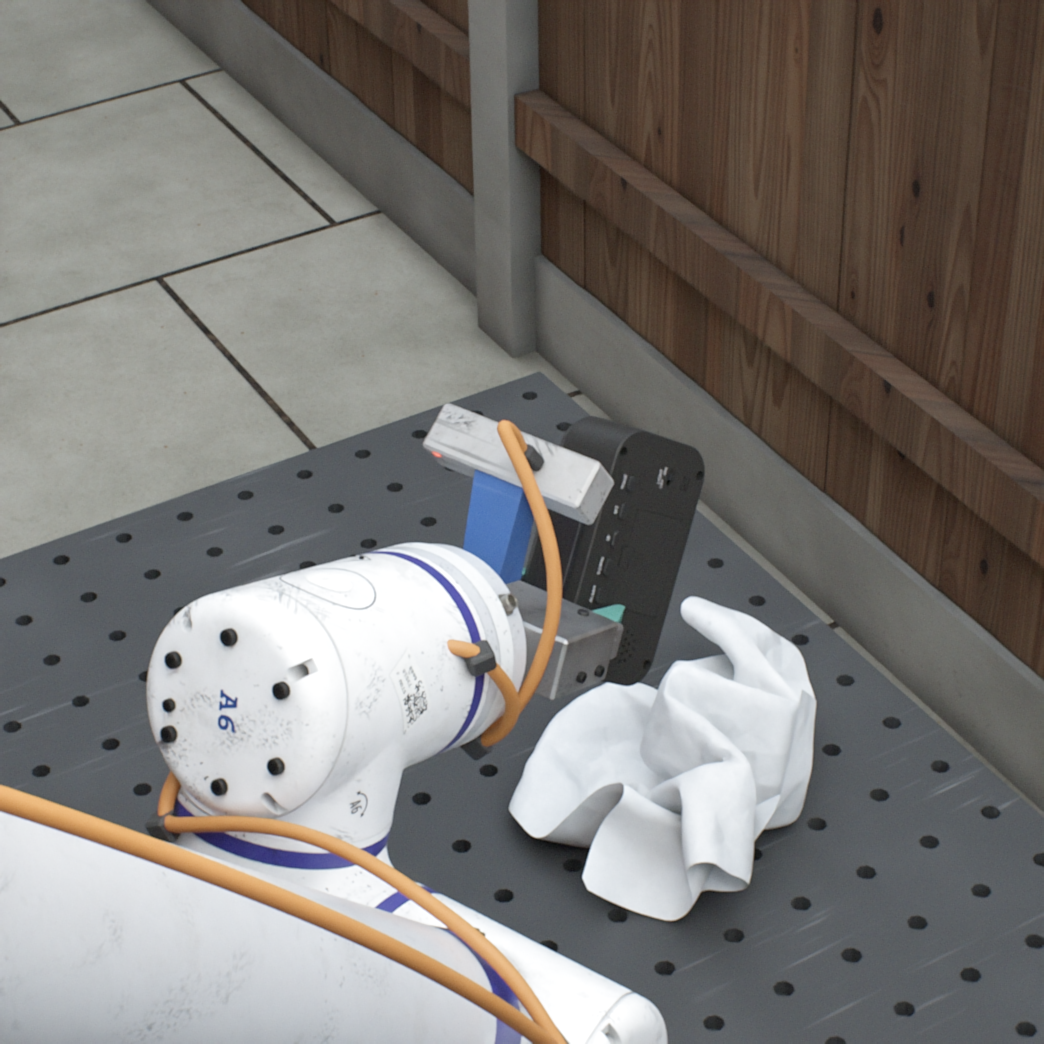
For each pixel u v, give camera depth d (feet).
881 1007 4.619
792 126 8.914
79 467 10.686
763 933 4.784
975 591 8.842
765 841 4.993
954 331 8.434
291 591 3.412
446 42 10.972
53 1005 2.278
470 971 3.132
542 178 10.831
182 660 3.403
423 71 11.266
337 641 3.364
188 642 3.392
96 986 2.326
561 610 3.942
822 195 8.887
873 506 9.277
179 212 12.509
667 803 4.840
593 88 10.167
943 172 8.190
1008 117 7.786
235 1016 2.563
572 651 3.837
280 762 3.327
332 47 12.455
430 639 3.530
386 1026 2.869
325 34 12.469
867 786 5.120
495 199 10.952
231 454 10.745
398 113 11.991
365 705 3.376
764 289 9.219
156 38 14.208
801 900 4.871
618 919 4.867
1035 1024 4.573
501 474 3.799
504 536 3.825
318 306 11.734
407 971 2.942
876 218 8.639
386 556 3.658
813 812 5.060
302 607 3.375
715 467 10.205
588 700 5.221
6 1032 2.247
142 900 2.410
